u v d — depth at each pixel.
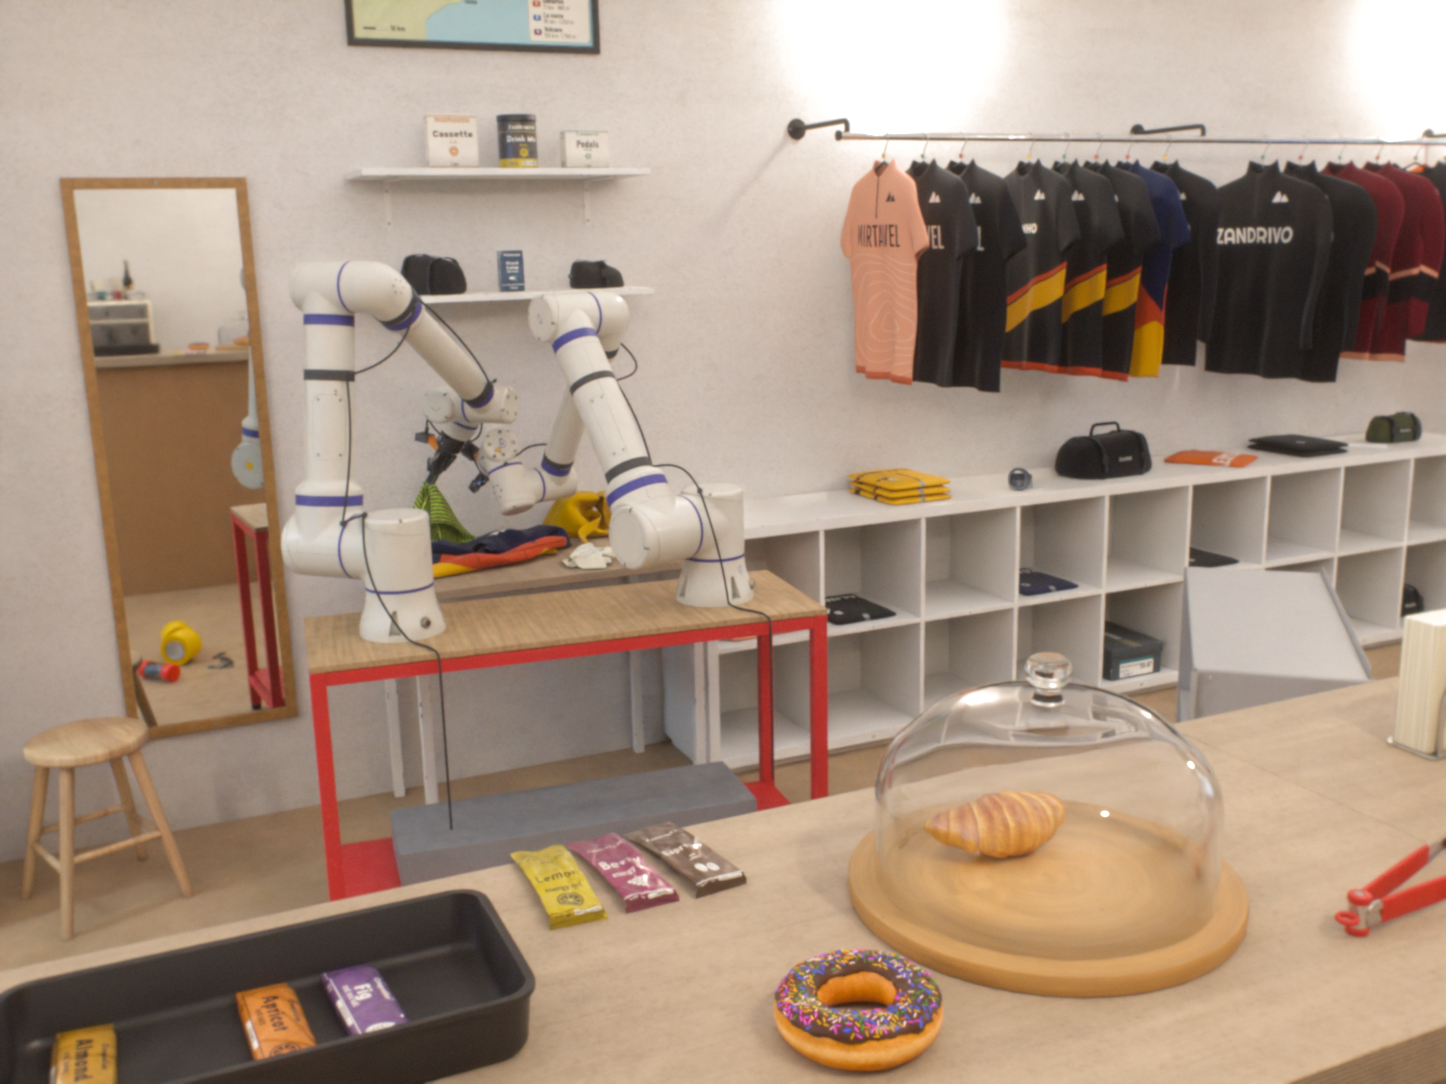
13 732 3.690
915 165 4.196
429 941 0.930
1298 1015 0.843
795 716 4.469
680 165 4.171
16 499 3.585
